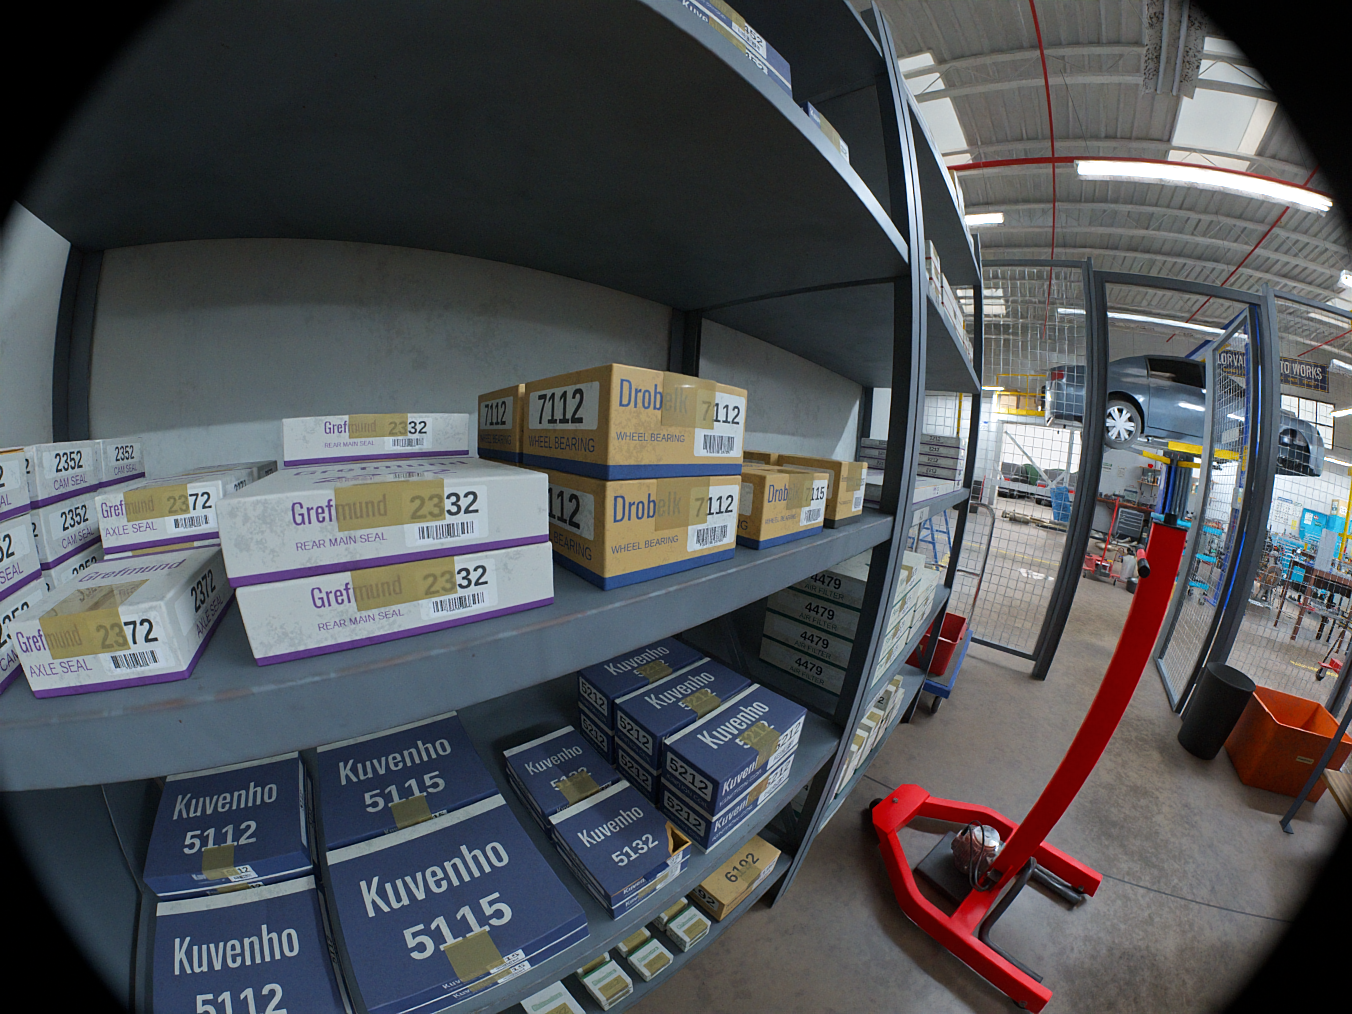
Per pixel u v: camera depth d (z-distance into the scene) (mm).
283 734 86
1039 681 1498
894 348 463
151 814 156
